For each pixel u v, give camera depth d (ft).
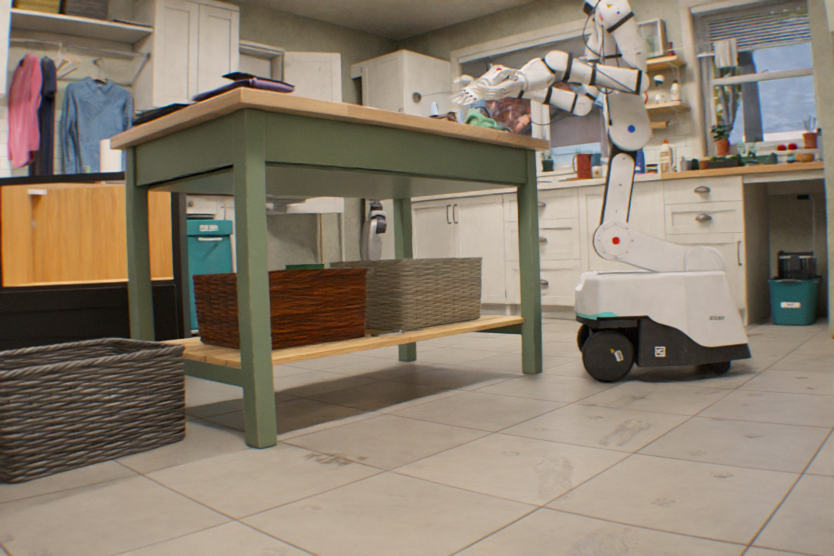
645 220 13.820
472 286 8.801
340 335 7.194
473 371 9.224
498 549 3.585
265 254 5.768
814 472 4.279
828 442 4.904
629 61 7.899
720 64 12.910
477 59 18.891
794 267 12.598
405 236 10.189
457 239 17.054
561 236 15.157
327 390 8.233
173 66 14.087
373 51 19.991
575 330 13.257
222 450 5.659
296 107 5.841
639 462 4.935
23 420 4.629
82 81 13.290
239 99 5.434
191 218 13.925
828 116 10.381
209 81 14.770
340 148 6.432
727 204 12.623
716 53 12.918
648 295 7.842
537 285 8.821
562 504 4.201
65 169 13.044
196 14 14.426
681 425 5.874
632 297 7.848
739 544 3.348
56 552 3.440
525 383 8.239
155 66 13.739
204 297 7.040
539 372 8.855
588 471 4.822
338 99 17.378
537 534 3.759
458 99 9.140
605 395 7.329
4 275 9.188
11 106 12.129
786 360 8.628
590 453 5.257
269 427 5.771
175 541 3.713
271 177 6.725
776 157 13.554
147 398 5.608
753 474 4.411
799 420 5.648
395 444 5.788
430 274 8.185
